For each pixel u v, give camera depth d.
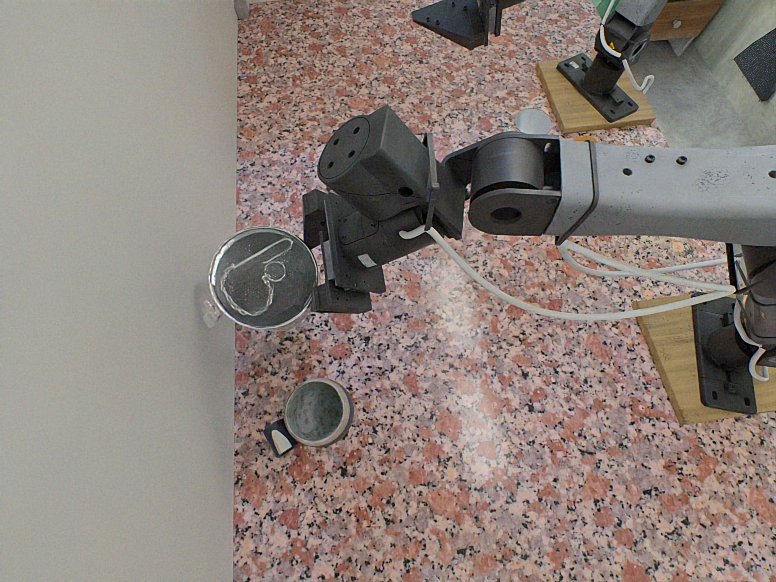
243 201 0.705
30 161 0.268
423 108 0.790
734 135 1.887
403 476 0.533
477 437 0.552
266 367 0.590
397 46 0.860
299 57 0.848
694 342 0.586
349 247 0.354
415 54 0.851
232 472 0.531
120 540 0.304
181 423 0.417
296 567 0.493
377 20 0.894
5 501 0.219
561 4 0.914
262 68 0.836
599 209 0.253
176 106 0.510
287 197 0.708
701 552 0.498
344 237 0.352
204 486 0.448
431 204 0.283
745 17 1.843
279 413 0.565
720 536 0.505
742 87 1.896
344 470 0.536
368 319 0.619
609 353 0.597
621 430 0.554
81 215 0.309
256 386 0.580
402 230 0.322
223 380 0.542
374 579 0.488
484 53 0.851
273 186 0.718
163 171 0.452
